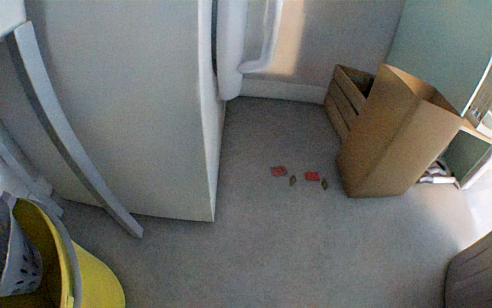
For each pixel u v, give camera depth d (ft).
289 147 2.377
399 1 1.543
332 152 2.385
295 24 2.176
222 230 1.666
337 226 1.734
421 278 1.256
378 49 2.254
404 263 1.412
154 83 0.692
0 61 0.378
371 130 1.595
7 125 0.731
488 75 1.176
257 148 2.326
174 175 1.145
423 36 1.404
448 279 1.105
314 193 1.974
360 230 1.701
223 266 1.456
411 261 1.413
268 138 2.450
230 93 1.200
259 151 2.298
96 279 0.852
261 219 1.761
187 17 0.507
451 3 0.744
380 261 1.464
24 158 1.203
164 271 1.367
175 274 1.365
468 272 0.835
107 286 0.950
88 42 0.507
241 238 1.631
